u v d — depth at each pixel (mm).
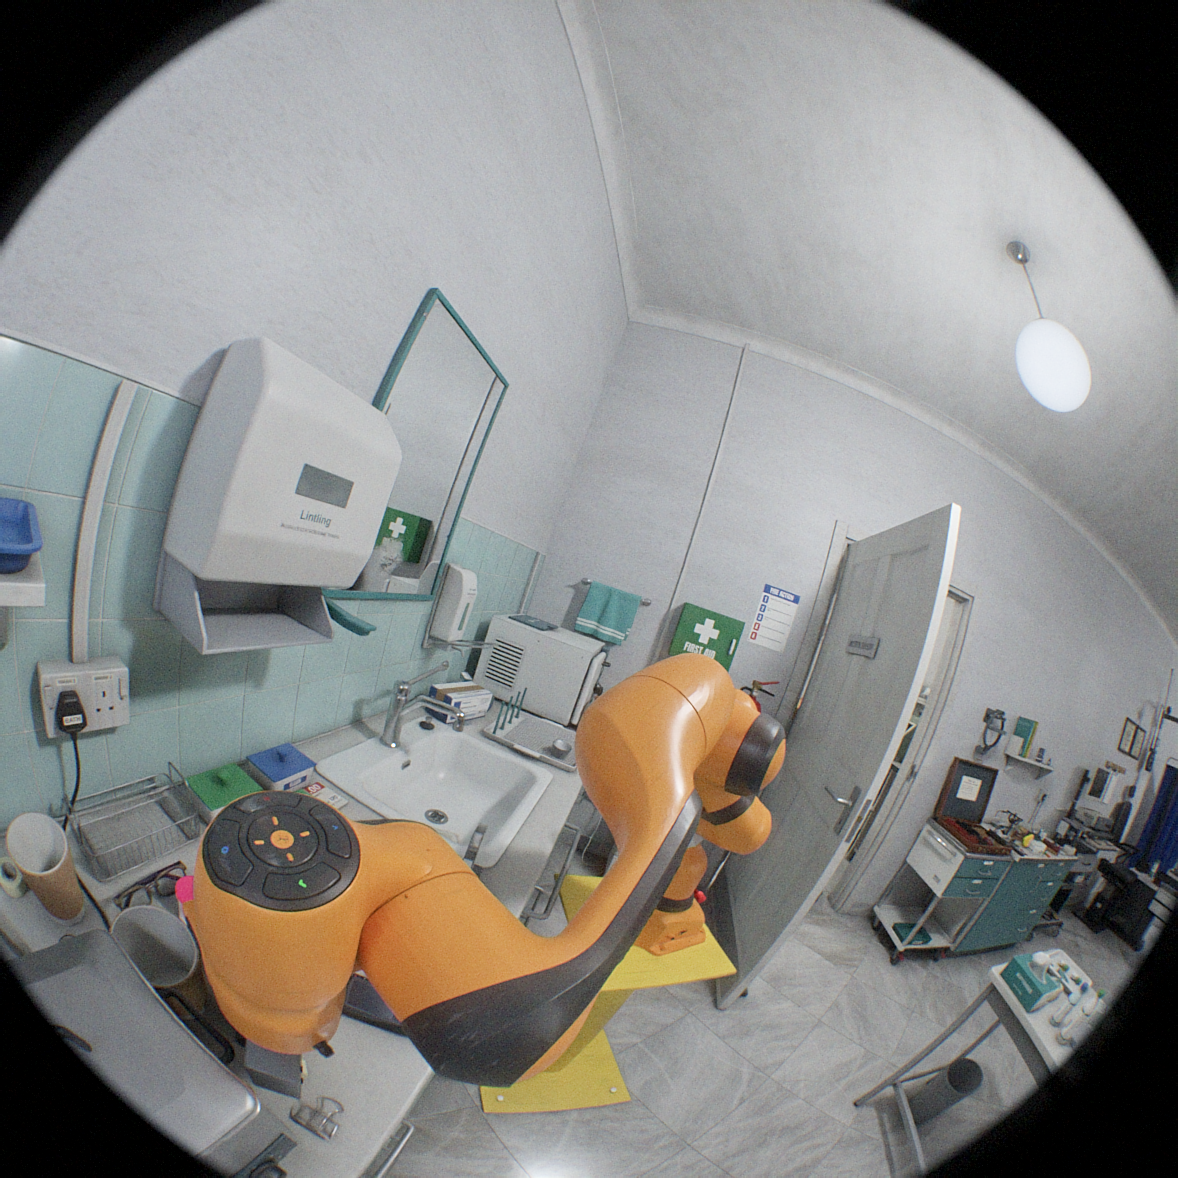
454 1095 519
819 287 1312
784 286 1415
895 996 945
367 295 553
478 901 180
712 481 1967
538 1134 432
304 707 762
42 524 179
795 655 1887
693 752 313
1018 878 1006
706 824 641
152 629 382
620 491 2074
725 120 656
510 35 285
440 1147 312
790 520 1901
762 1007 1036
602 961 158
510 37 291
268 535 404
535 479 1666
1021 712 1529
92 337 162
